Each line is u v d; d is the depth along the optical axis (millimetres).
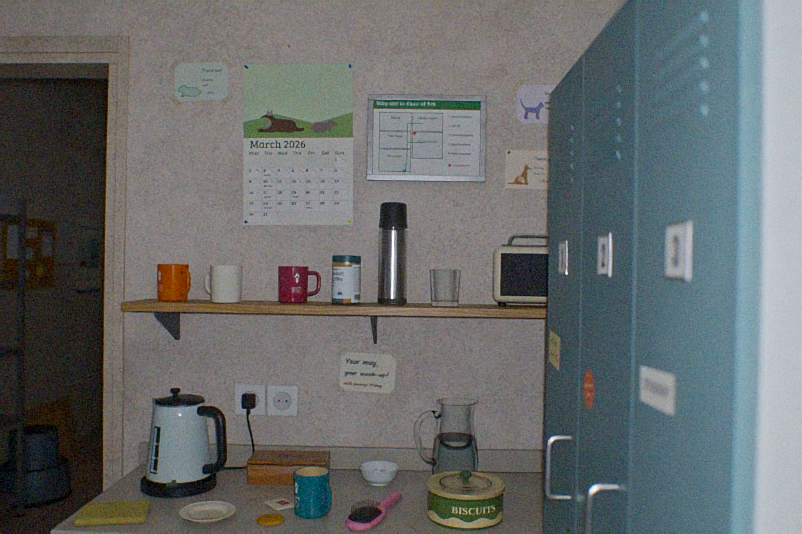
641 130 807
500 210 1859
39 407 4634
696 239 647
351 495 1627
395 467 1748
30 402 4534
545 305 1834
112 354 1855
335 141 1859
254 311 1663
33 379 4570
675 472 686
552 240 1302
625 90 870
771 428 559
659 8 749
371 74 1859
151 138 1863
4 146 4190
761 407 560
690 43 665
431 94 1859
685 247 669
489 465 1831
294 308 1662
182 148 1863
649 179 778
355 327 1862
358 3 1859
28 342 4505
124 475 1866
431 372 1861
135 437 1866
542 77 1857
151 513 1478
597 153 990
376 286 1861
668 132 717
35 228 4550
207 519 1417
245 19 1861
